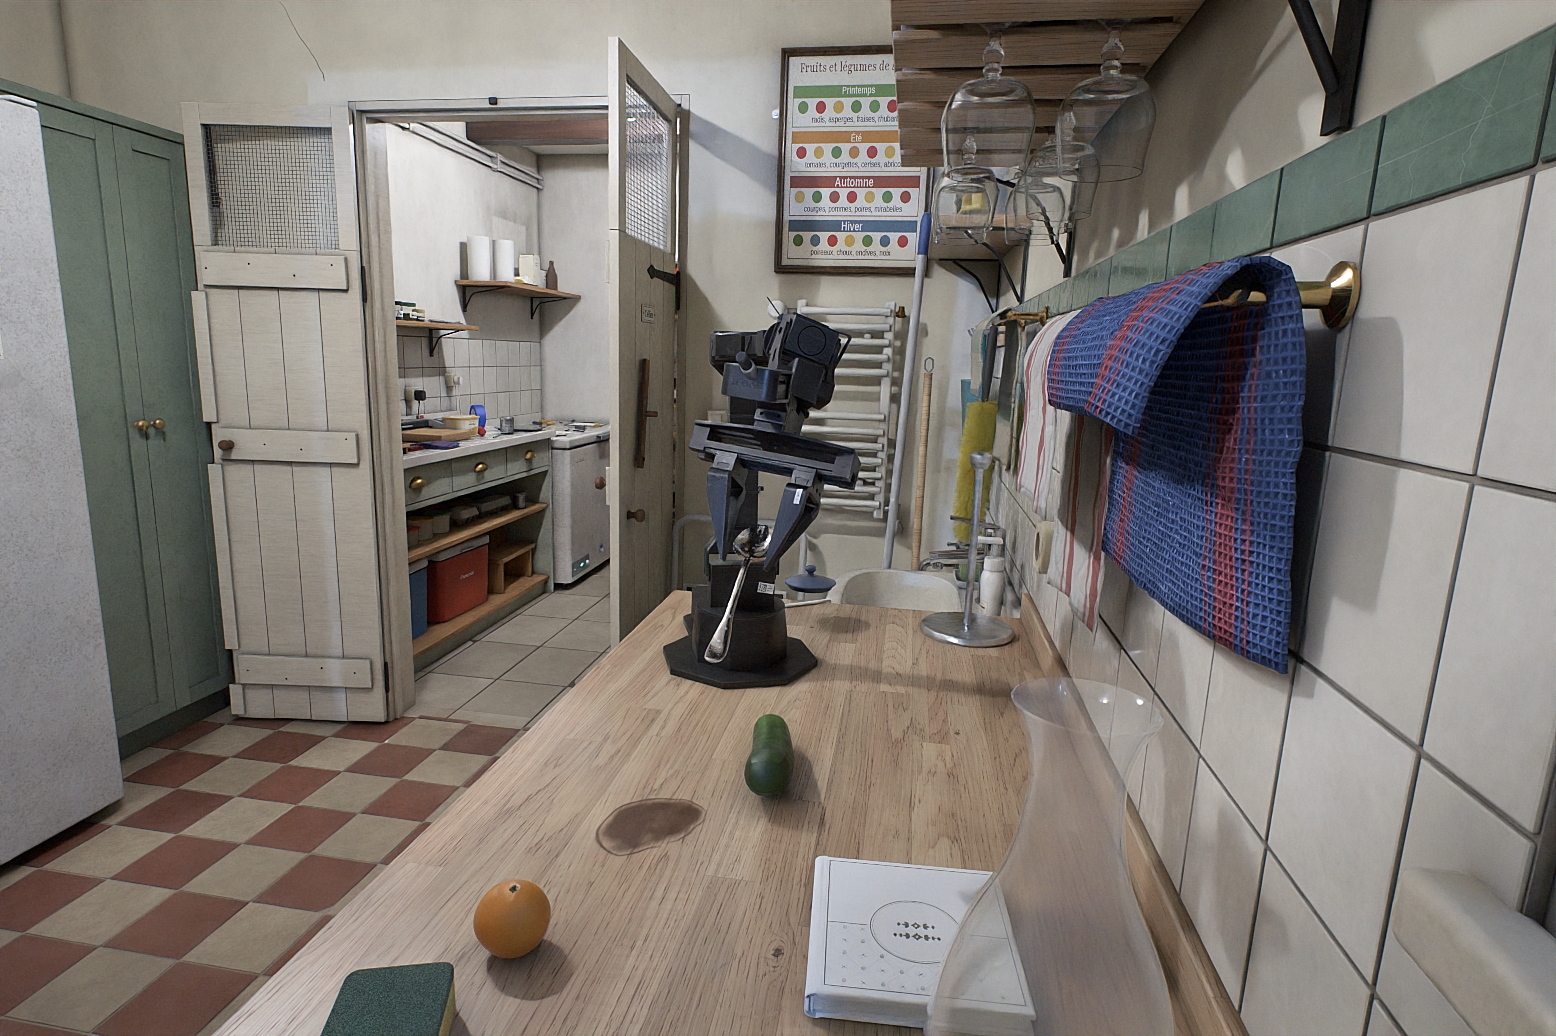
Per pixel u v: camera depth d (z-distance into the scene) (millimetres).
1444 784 320
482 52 2460
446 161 4253
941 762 885
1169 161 768
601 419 5484
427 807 2408
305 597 2820
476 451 3604
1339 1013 382
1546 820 273
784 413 703
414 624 3476
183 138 2625
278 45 2565
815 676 1112
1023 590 1435
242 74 2602
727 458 728
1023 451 870
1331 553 416
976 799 813
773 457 718
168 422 2655
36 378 2023
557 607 4306
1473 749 305
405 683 3019
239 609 2832
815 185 2360
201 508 2801
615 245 1970
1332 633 410
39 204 2004
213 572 2857
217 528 2768
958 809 793
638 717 970
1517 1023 246
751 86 2346
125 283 2473
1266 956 457
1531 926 274
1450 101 344
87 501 2171
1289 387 415
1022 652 1231
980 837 748
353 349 2659
